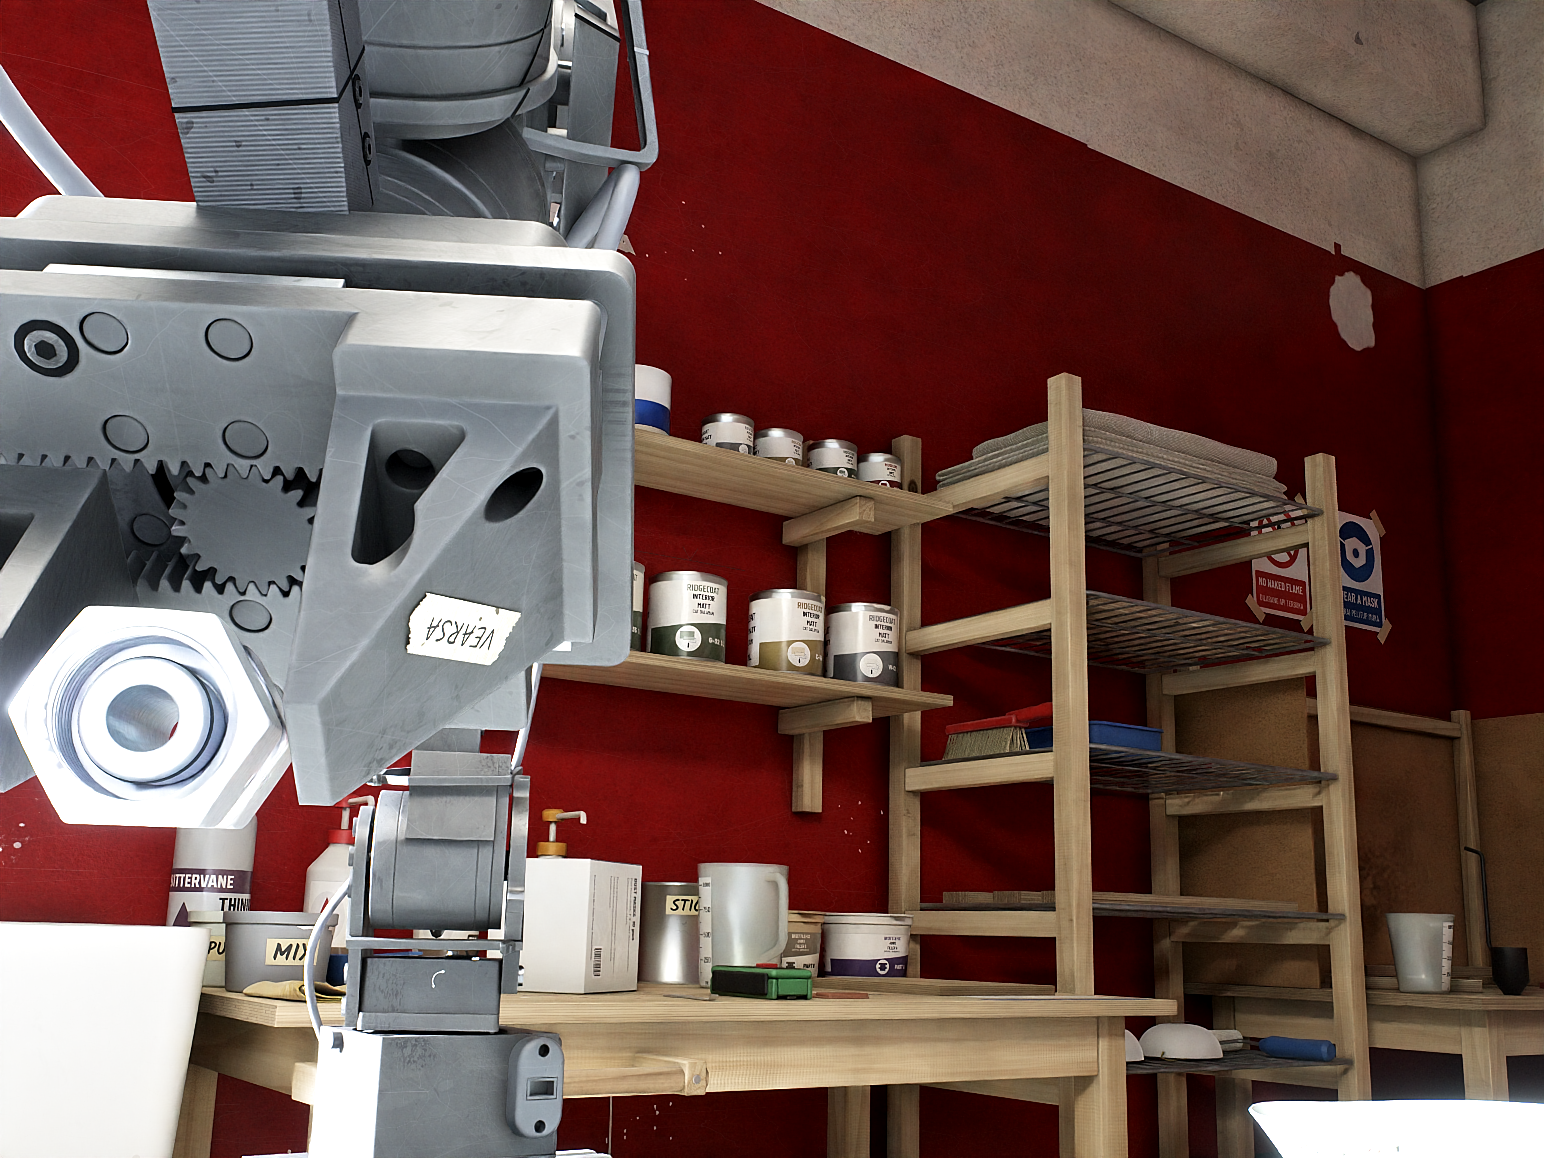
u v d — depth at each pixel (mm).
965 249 2758
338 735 180
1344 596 3241
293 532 216
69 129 1888
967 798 2547
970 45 2855
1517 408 3394
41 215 224
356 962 740
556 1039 774
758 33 2559
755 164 2509
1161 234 3089
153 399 204
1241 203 3262
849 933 2164
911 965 2352
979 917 2221
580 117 319
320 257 210
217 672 184
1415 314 3585
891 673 2266
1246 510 2559
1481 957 3206
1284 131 3399
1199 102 3235
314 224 227
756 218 2491
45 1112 1257
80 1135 1270
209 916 1557
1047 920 2108
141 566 226
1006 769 2218
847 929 2166
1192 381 3068
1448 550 3483
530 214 295
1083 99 3017
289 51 221
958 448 2667
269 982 1370
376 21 245
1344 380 3374
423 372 191
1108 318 2952
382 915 738
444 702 196
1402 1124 741
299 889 1897
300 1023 1267
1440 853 3237
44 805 1748
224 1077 1811
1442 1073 3167
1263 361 3215
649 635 2107
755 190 2500
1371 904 3073
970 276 2754
